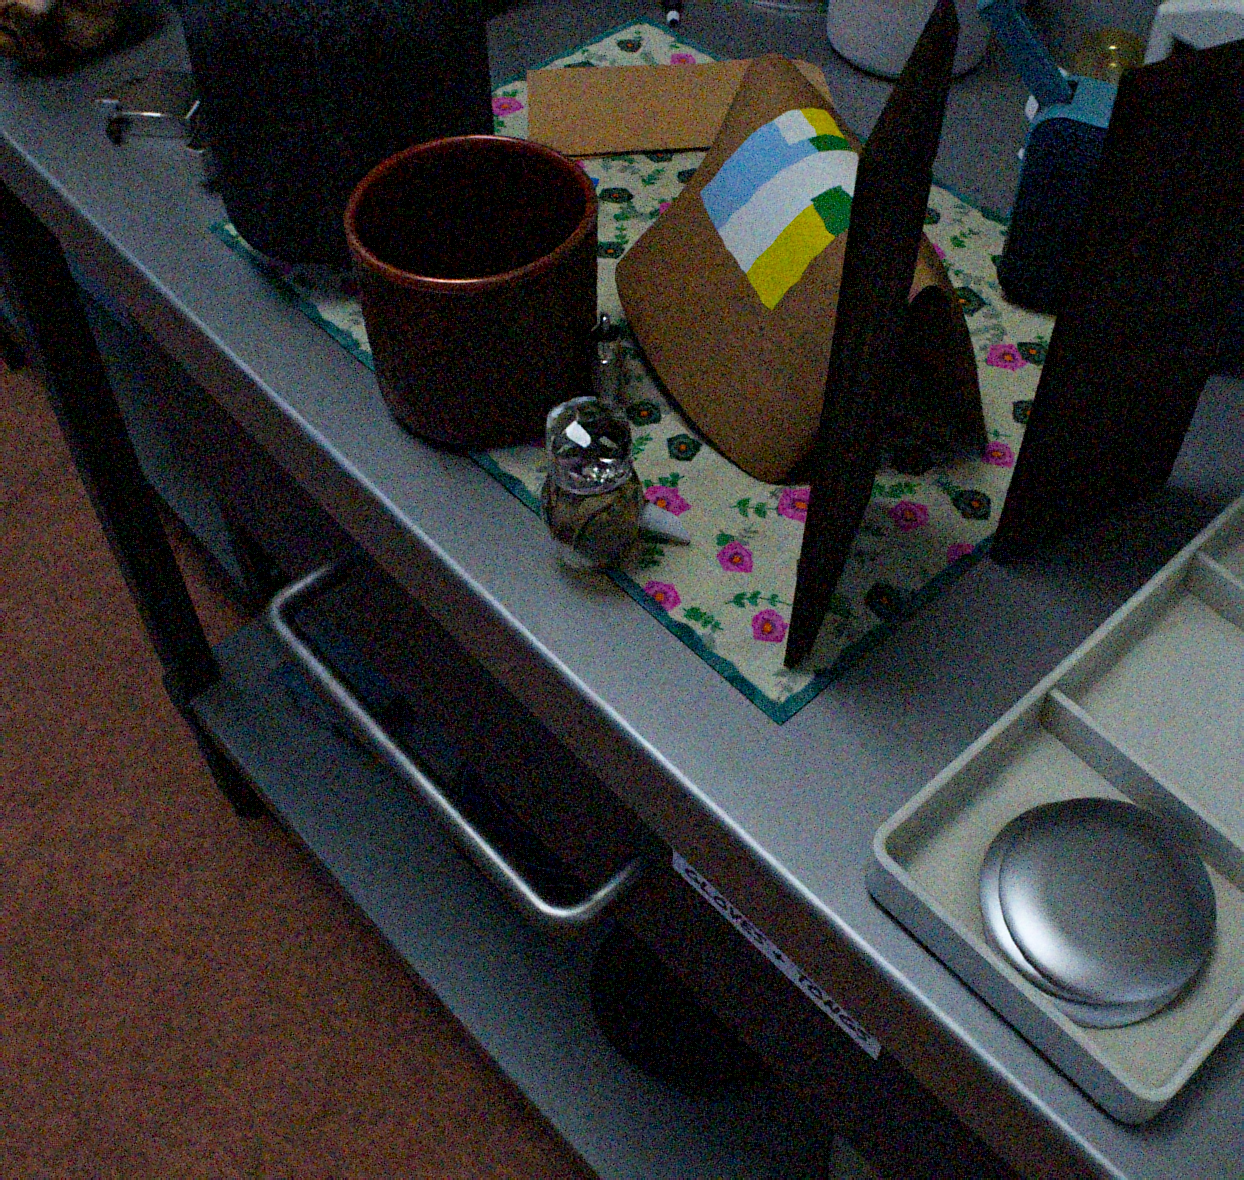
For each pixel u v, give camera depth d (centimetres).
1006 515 41.5
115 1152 115.3
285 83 43.1
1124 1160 31.7
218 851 134.3
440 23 43.1
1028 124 58.7
